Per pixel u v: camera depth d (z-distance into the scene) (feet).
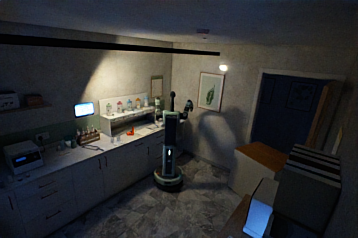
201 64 12.254
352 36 4.753
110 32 8.493
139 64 11.444
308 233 3.440
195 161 13.823
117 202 9.698
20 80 7.215
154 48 5.899
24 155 6.842
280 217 3.837
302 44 8.191
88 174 8.337
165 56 13.010
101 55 9.453
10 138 7.417
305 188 3.518
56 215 7.653
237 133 11.828
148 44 11.593
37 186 6.807
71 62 8.455
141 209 9.370
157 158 11.758
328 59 8.350
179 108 14.253
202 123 13.280
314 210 3.511
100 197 9.189
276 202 3.921
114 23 5.257
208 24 4.342
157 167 11.429
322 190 3.354
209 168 13.090
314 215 3.531
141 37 10.595
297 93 12.755
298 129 13.258
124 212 9.134
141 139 10.403
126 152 9.776
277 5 2.414
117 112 10.778
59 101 8.477
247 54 10.379
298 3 2.269
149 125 11.942
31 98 7.184
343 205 2.775
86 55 8.886
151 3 2.735
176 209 9.507
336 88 8.377
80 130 9.575
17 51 6.935
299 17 3.015
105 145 9.162
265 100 14.109
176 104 14.343
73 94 8.874
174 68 13.669
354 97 4.918
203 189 11.030
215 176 12.275
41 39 3.622
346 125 4.754
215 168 13.135
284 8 2.535
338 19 2.975
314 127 6.610
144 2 2.703
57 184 7.362
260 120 14.720
